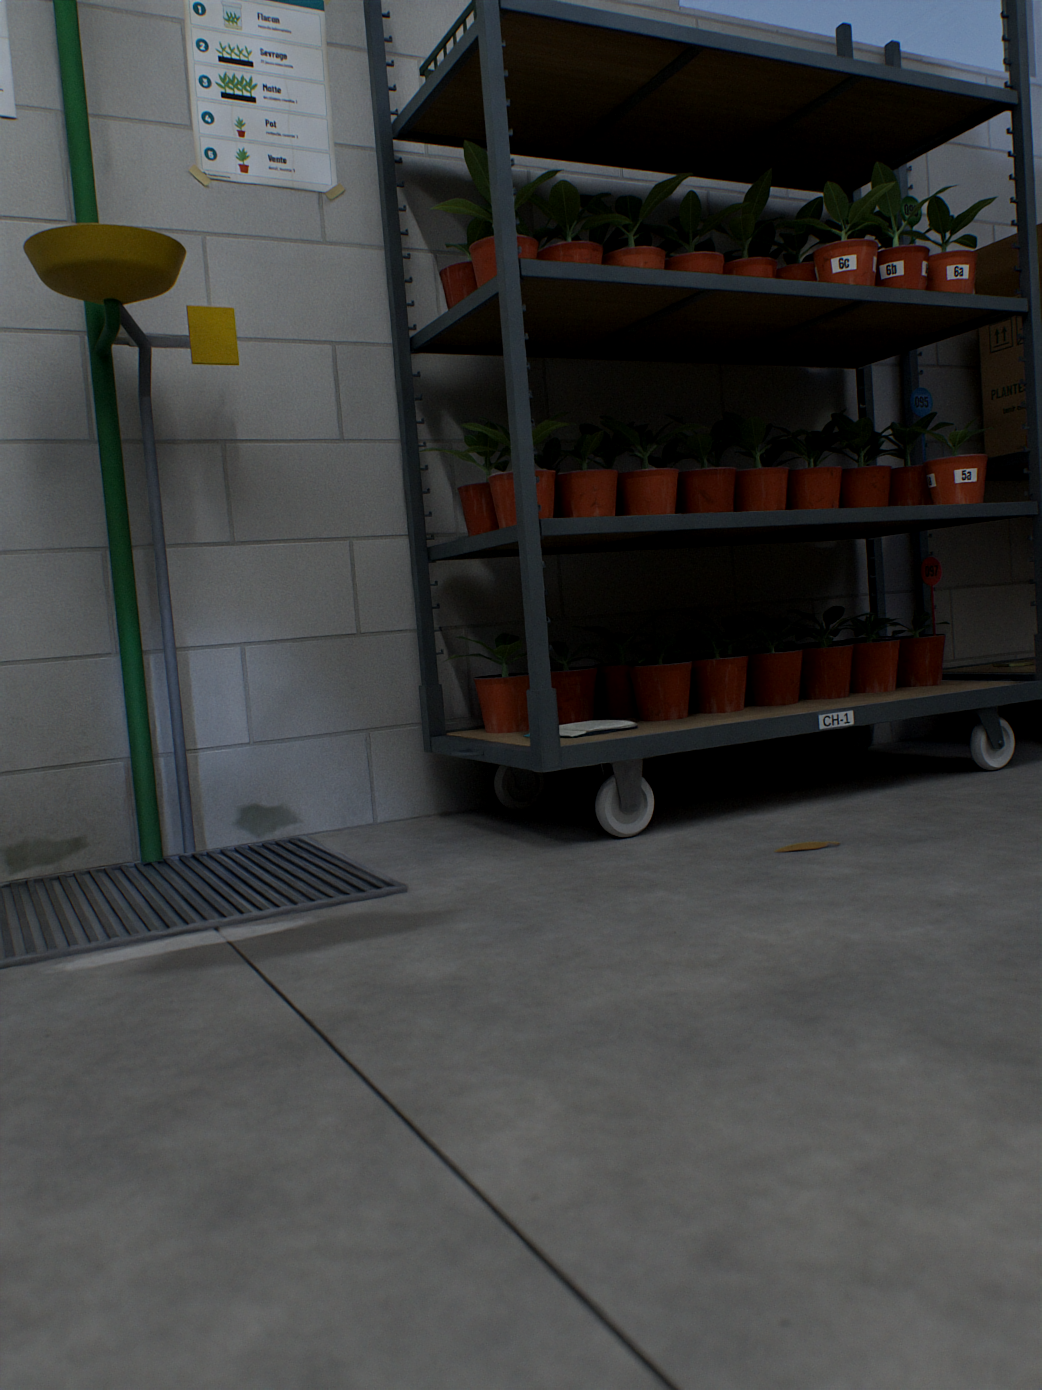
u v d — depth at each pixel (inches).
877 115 99.89
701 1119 36.96
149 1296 29.34
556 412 105.68
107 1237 32.48
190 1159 37.02
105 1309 28.92
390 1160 35.83
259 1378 25.72
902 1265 28.08
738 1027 44.74
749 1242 29.63
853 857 72.17
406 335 95.48
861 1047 41.80
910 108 98.98
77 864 87.88
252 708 93.66
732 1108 37.59
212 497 91.83
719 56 86.87
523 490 77.68
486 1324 27.04
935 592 127.68
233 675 92.90
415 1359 25.96
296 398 94.71
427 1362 25.82
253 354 93.04
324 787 96.55
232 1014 51.20
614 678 99.10
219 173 91.42
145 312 89.20
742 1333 25.95
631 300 88.14
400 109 98.20
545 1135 36.71
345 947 60.72
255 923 67.47
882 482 103.45
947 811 84.58
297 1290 29.08
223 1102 41.42
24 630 85.82
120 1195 34.94
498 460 95.07
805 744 119.82
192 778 91.62
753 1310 26.76
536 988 51.44
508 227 76.73
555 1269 29.30
